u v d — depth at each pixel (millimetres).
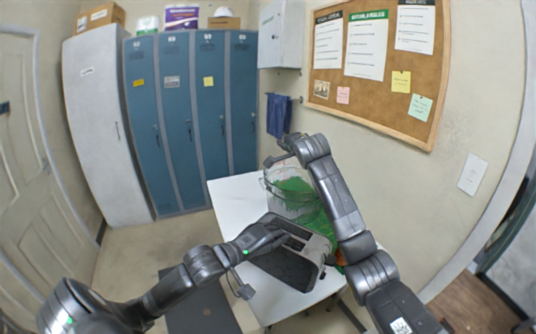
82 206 1079
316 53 848
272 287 546
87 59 742
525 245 455
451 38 289
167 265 1255
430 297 446
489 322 434
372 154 707
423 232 518
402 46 446
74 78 737
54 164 722
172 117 1375
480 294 734
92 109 942
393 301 194
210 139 1623
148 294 293
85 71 776
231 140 1726
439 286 419
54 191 700
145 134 1315
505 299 478
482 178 310
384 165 660
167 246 1433
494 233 1158
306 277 472
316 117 998
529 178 747
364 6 505
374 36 528
